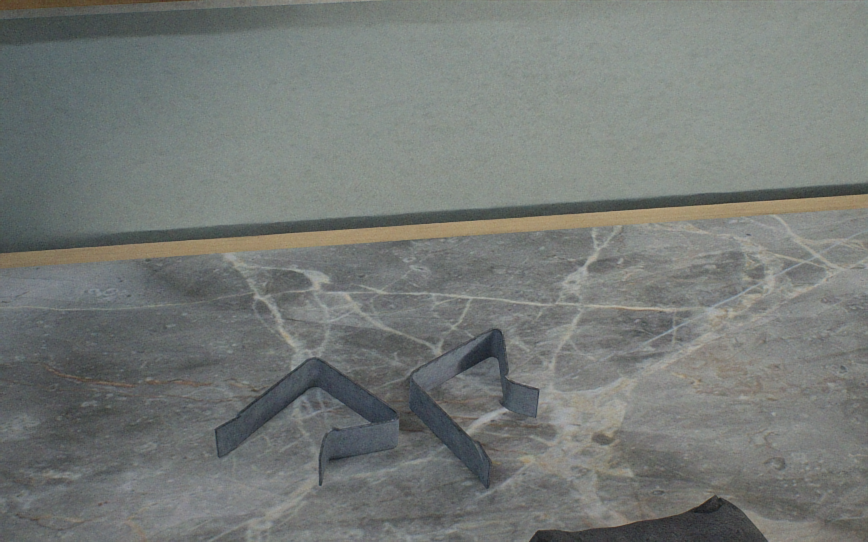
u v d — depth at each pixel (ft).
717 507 2.192
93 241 2.806
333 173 2.785
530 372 2.528
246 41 2.538
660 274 2.738
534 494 2.324
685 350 2.588
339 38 2.566
